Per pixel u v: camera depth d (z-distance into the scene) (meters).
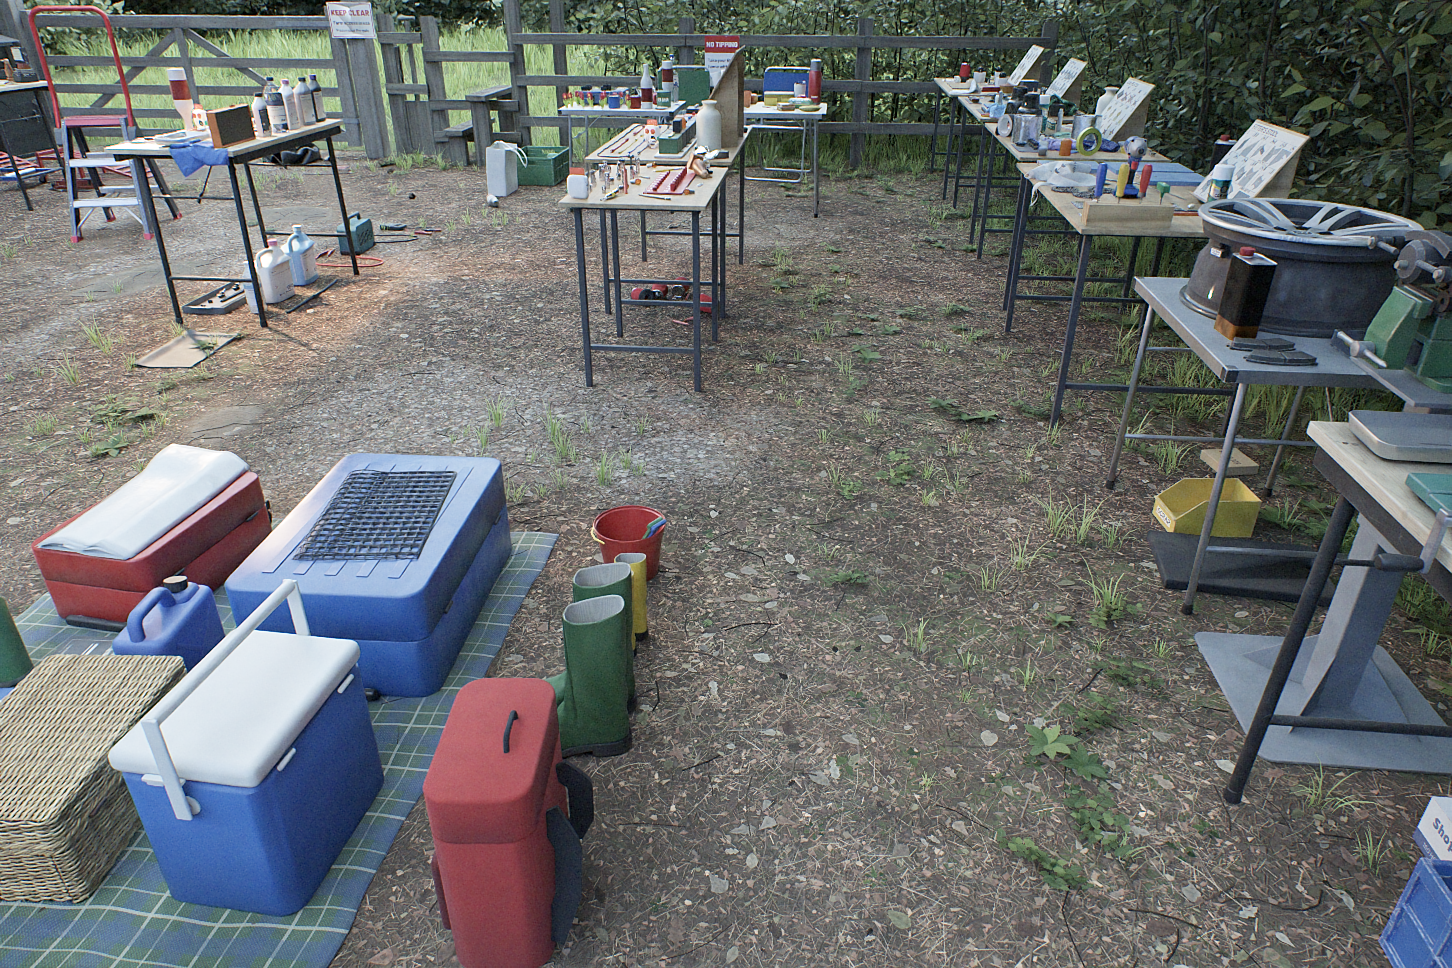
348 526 2.315
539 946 1.590
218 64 8.731
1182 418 3.649
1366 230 2.419
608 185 3.706
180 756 1.552
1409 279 1.748
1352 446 1.536
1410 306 1.755
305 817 1.687
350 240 5.288
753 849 1.832
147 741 1.582
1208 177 3.532
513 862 1.480
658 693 2.231
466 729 1.553
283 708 1.654
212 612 2.254
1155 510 2.980
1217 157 3.558
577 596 2.018
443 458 2.676
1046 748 2.059
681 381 3.971
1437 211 2.943
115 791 1.795
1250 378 2.180
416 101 8.698
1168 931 1.679
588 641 1.898
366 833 1.862
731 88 4.532
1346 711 2.177
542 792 1.524
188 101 4.551
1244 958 1.632
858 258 5.733
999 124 4.991
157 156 4.267
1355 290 2.331
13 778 1.709
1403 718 2.099
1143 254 5.332
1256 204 2.673
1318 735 2.107
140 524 2.421
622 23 9.144
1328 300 2.340
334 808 1.783
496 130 9.411
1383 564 1.280
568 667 1.961
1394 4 4.297
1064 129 5.244
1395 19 4.817
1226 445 2.318
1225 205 2.658
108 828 1.776
